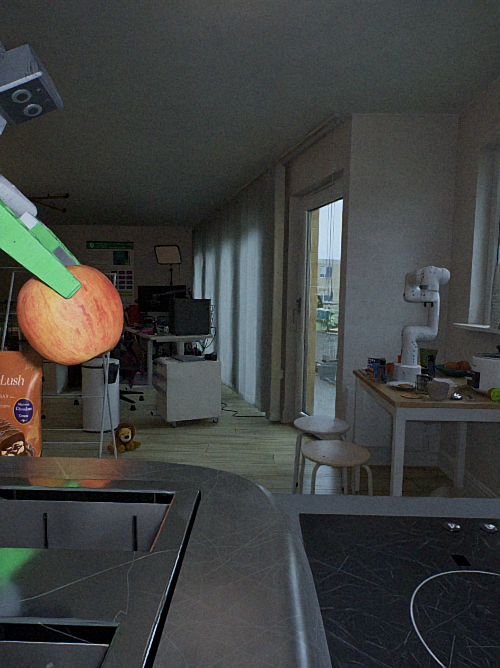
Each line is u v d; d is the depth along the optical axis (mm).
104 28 1971
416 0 1752
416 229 2892
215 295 5954
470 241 2636
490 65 2227
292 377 3984
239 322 4955
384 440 2929
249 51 2136
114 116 2942
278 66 2271
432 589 369
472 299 2629
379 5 1786
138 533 139
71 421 3934
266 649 78
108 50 2148
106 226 7602
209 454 3170
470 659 297
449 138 2834
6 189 306
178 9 1832
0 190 302
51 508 139
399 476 1830
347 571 391
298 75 2359
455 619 334
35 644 82
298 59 2201
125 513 138
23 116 315
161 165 4034
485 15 1837
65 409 4339
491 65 2227
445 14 1835
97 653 82
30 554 103
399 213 2885
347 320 2956
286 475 2819
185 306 4170
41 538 140
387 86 2465
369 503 534
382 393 1962
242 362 4825
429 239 2896
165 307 5226
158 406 4022
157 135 3279
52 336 274
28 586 92
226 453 3196
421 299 1991
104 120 3013
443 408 1811
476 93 2530
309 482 2718
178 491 137
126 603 87
